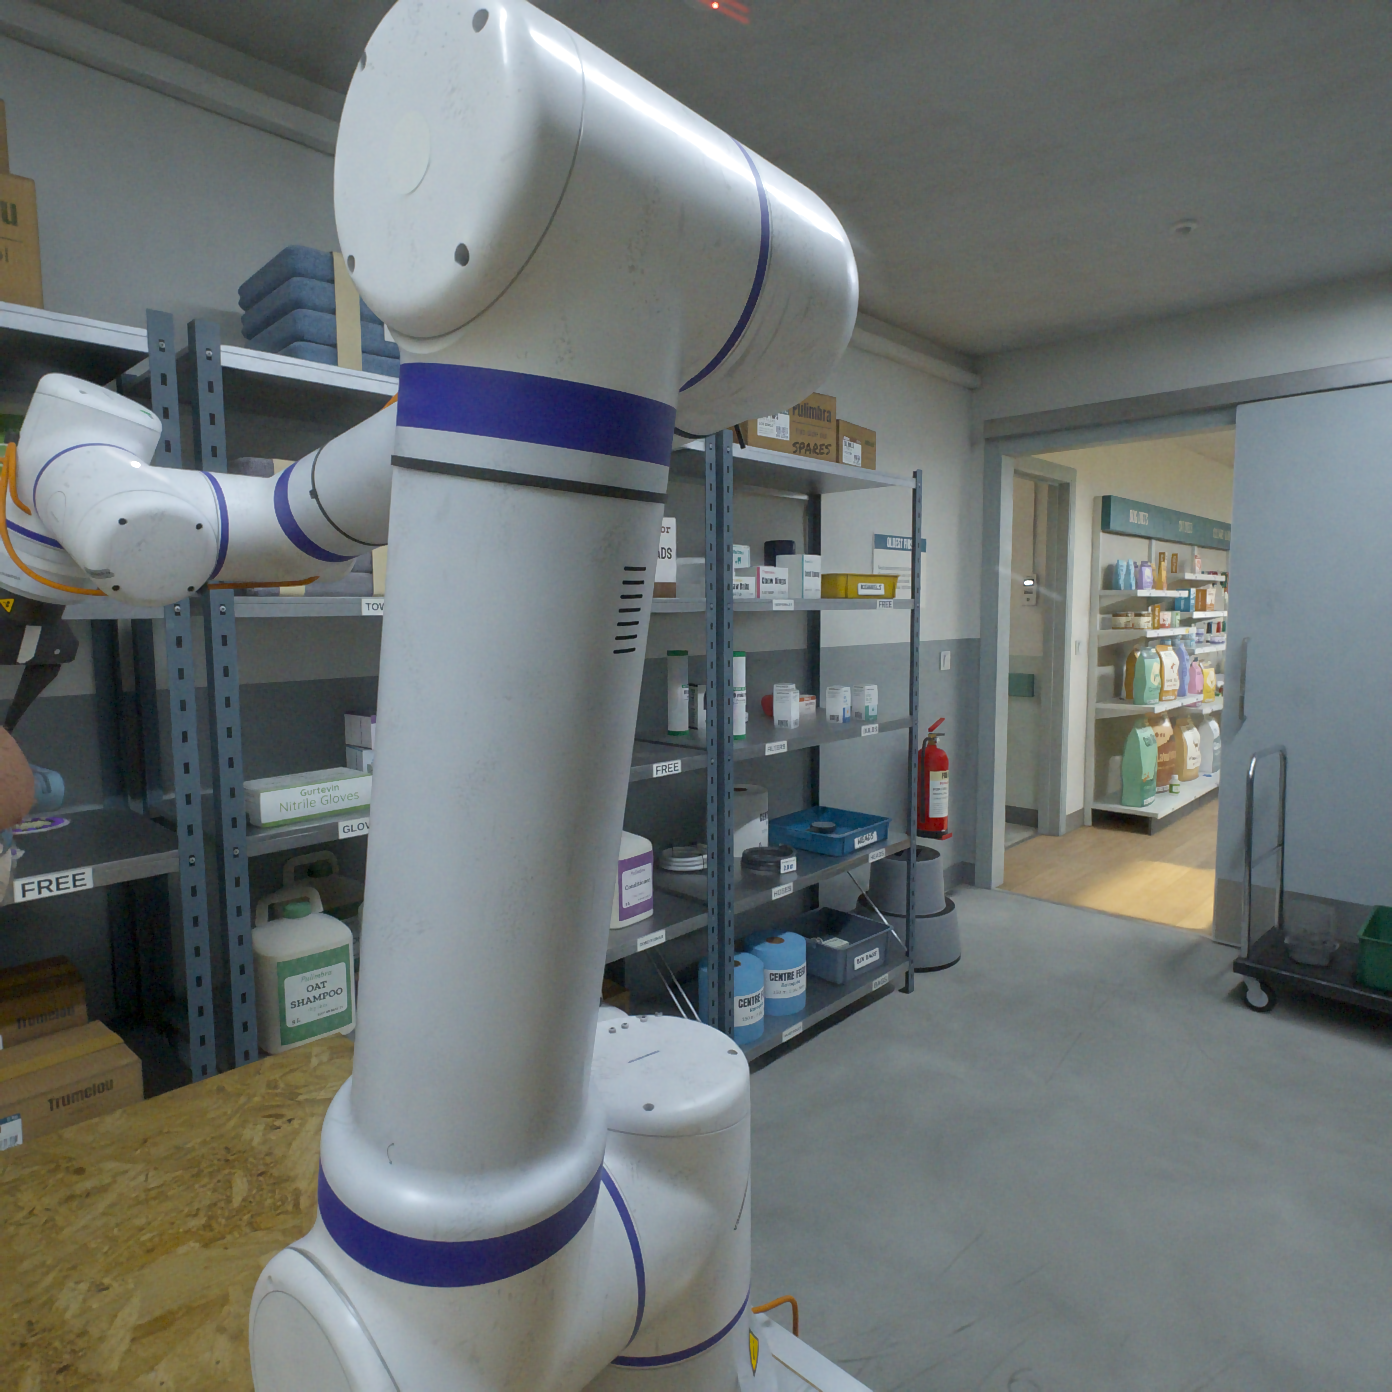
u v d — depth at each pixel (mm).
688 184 379
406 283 358
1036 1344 1642
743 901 2440
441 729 398
